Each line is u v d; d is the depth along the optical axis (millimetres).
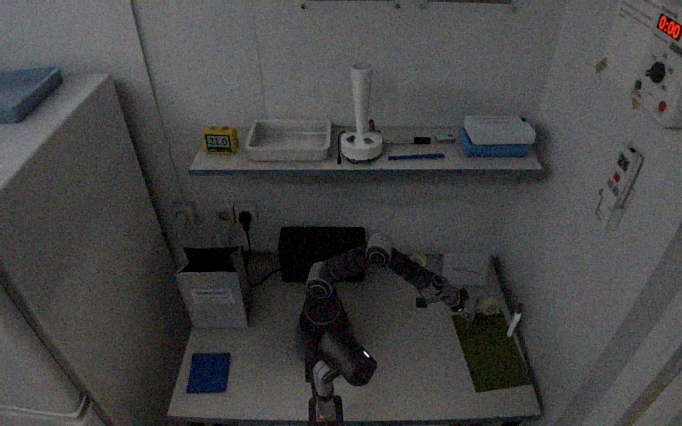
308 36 1017
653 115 620
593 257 872
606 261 823
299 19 993
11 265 683
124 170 1094
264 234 1409
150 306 1242
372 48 1035
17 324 692
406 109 1134
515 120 1052
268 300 1312
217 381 1102
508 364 1142
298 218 1366
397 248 1447
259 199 1320
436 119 1152
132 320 1129
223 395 1081
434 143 1097
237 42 1025
